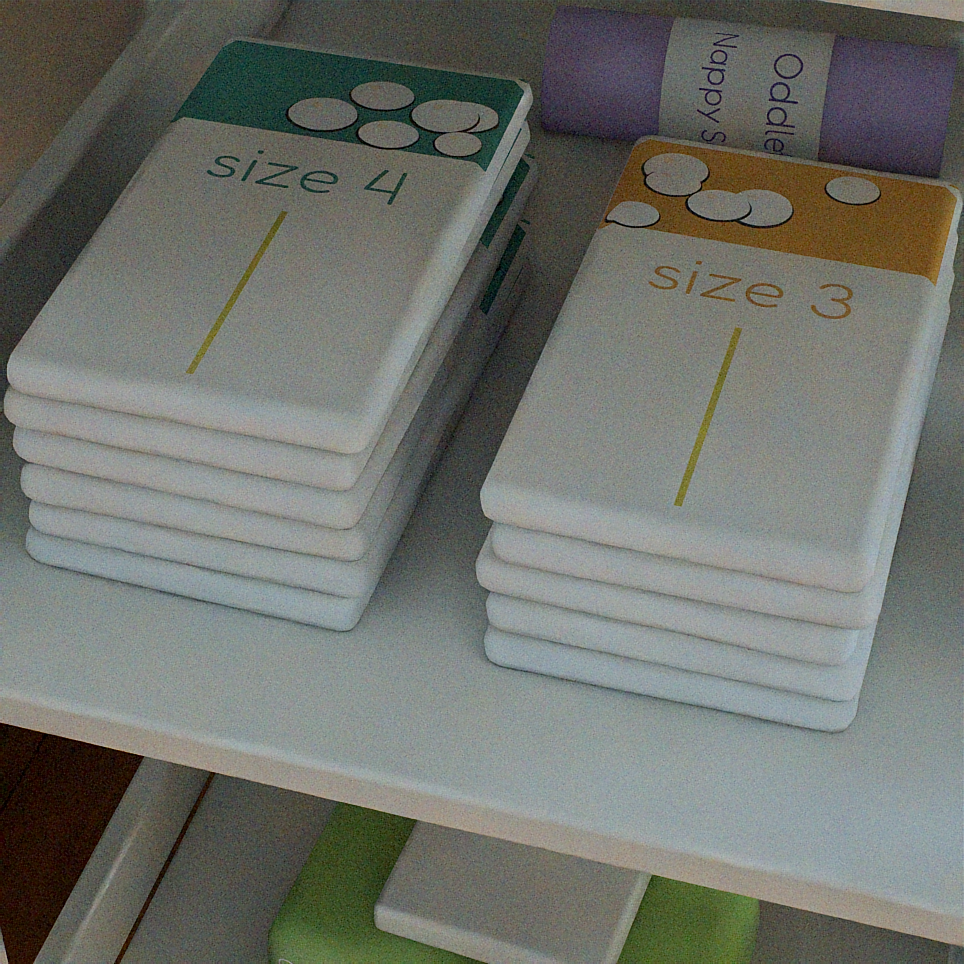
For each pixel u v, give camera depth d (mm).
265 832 1038
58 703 663
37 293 773
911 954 986
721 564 618
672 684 653
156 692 665
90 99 811
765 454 636
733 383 659
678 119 848
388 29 942
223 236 691
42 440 667
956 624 684
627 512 619
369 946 930
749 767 643
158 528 678
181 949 990
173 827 1023
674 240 711
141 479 662
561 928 915
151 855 1001
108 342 652
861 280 695
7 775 1275
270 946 942
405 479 694
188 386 638
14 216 757
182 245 687
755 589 621
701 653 642
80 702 662
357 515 650
